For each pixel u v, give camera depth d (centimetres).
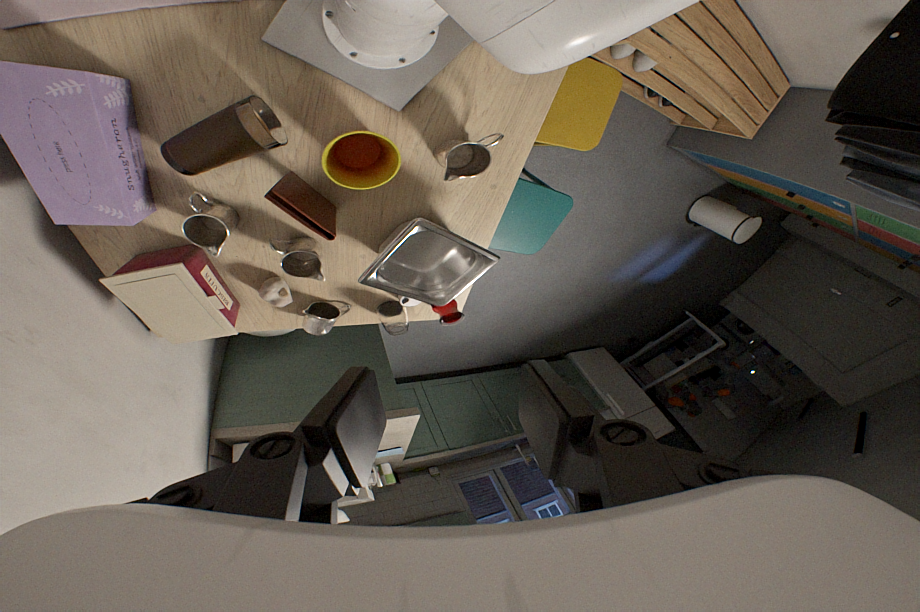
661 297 273.7
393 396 89.5
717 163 107.5
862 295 203.6
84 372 26.6
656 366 384.7
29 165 13.4
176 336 37.4
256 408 72.0
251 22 15.2
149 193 25.0
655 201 151.2
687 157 125.7
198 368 63.7
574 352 304.4
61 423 21.1
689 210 165.7
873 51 18.9
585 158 113.9
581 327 267.1
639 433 5.2
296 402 77.9
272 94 22.4
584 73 47.7
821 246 197.8
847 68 39.1
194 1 11.8
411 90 26.8
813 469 145.0
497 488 227.5
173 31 13.3
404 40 16.4
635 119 99.3
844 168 57.3
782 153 72.6
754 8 34.6
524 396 9.0
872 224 65.9
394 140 33.2
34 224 19.1
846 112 26.4
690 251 214.8
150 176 23.9
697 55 46.7
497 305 193.9
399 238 38.2
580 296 218.2
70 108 12.1
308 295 52.1
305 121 26.8
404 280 49.8
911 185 30.6
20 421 16.3
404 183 39.7
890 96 19.8
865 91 22.0
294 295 50.8
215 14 13.5
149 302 30.6
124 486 27.1
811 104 57.3
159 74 15.8
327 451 5.2
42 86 9.9
